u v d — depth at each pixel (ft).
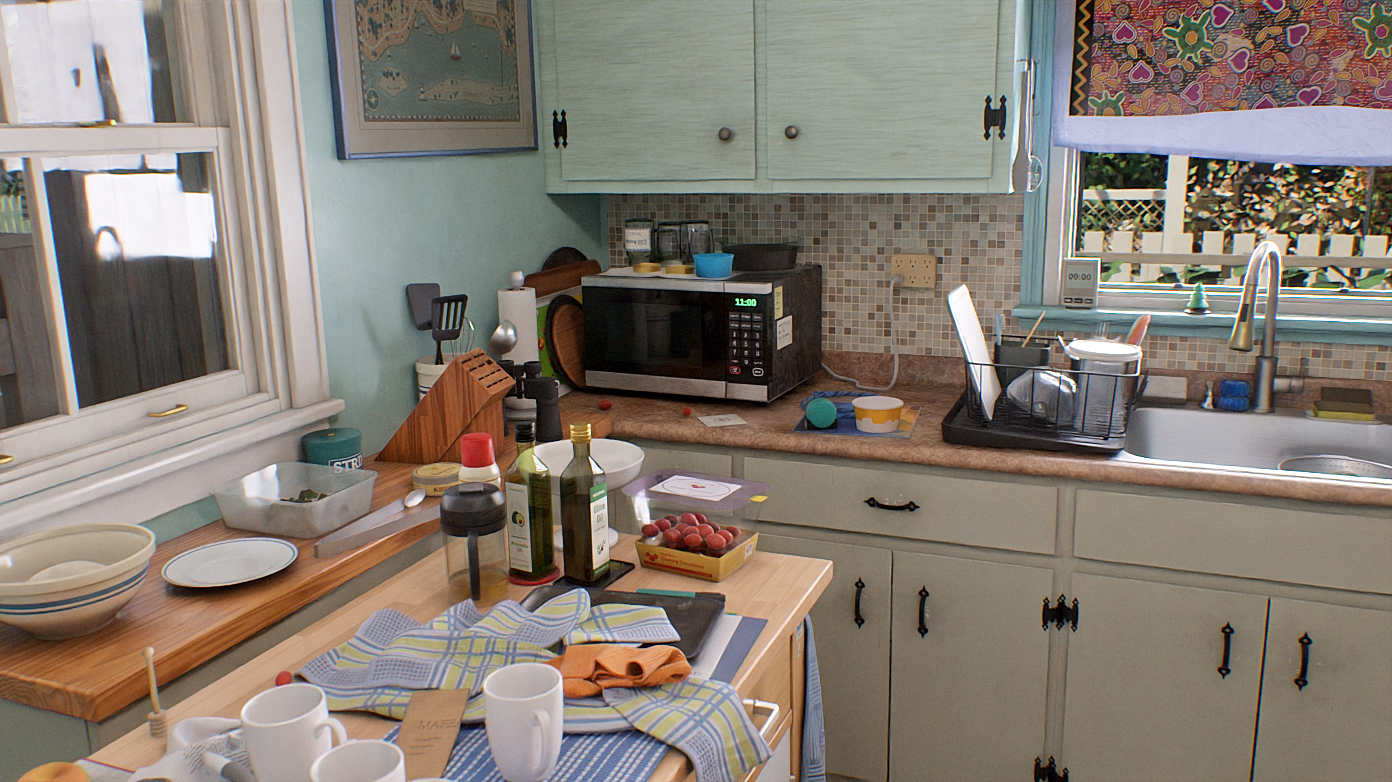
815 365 9.680
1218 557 7.102
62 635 4.850
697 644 4.742
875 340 9.747
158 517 6.003
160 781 3.797
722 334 8.753
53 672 4.561
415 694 4.314
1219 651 7.219
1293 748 7.171
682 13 8.717
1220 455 8.448
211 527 6.239
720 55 8.671
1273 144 7.927
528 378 7.799
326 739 3.768
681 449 8.482
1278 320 8.313
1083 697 7.637
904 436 7.960
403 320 7.866
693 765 4.097
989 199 9.116
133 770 4.010
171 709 4.437
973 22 7.902
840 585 8.165
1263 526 6.957
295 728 3.650
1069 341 8.498
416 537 6.294
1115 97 8.241
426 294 7.915
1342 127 7.752
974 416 8.165
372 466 7.332
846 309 9.788
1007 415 7.978
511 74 8.854
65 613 4.703
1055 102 8.420
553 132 9.410
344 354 7.310
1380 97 7.603
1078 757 7.744
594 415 8.529
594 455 6.375
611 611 4.961
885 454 7.754
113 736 4.555
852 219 9.594
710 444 8.295
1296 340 8.416
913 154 8.263
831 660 8.327
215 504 6.369
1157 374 8.859
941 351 9.542
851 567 8.100
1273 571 6.992
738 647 4.835
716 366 8.836
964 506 7.671
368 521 6.159
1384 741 6.949
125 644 4.801
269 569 5.480
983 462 7.499
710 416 8.638
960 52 7.979
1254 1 7.765
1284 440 8.268
